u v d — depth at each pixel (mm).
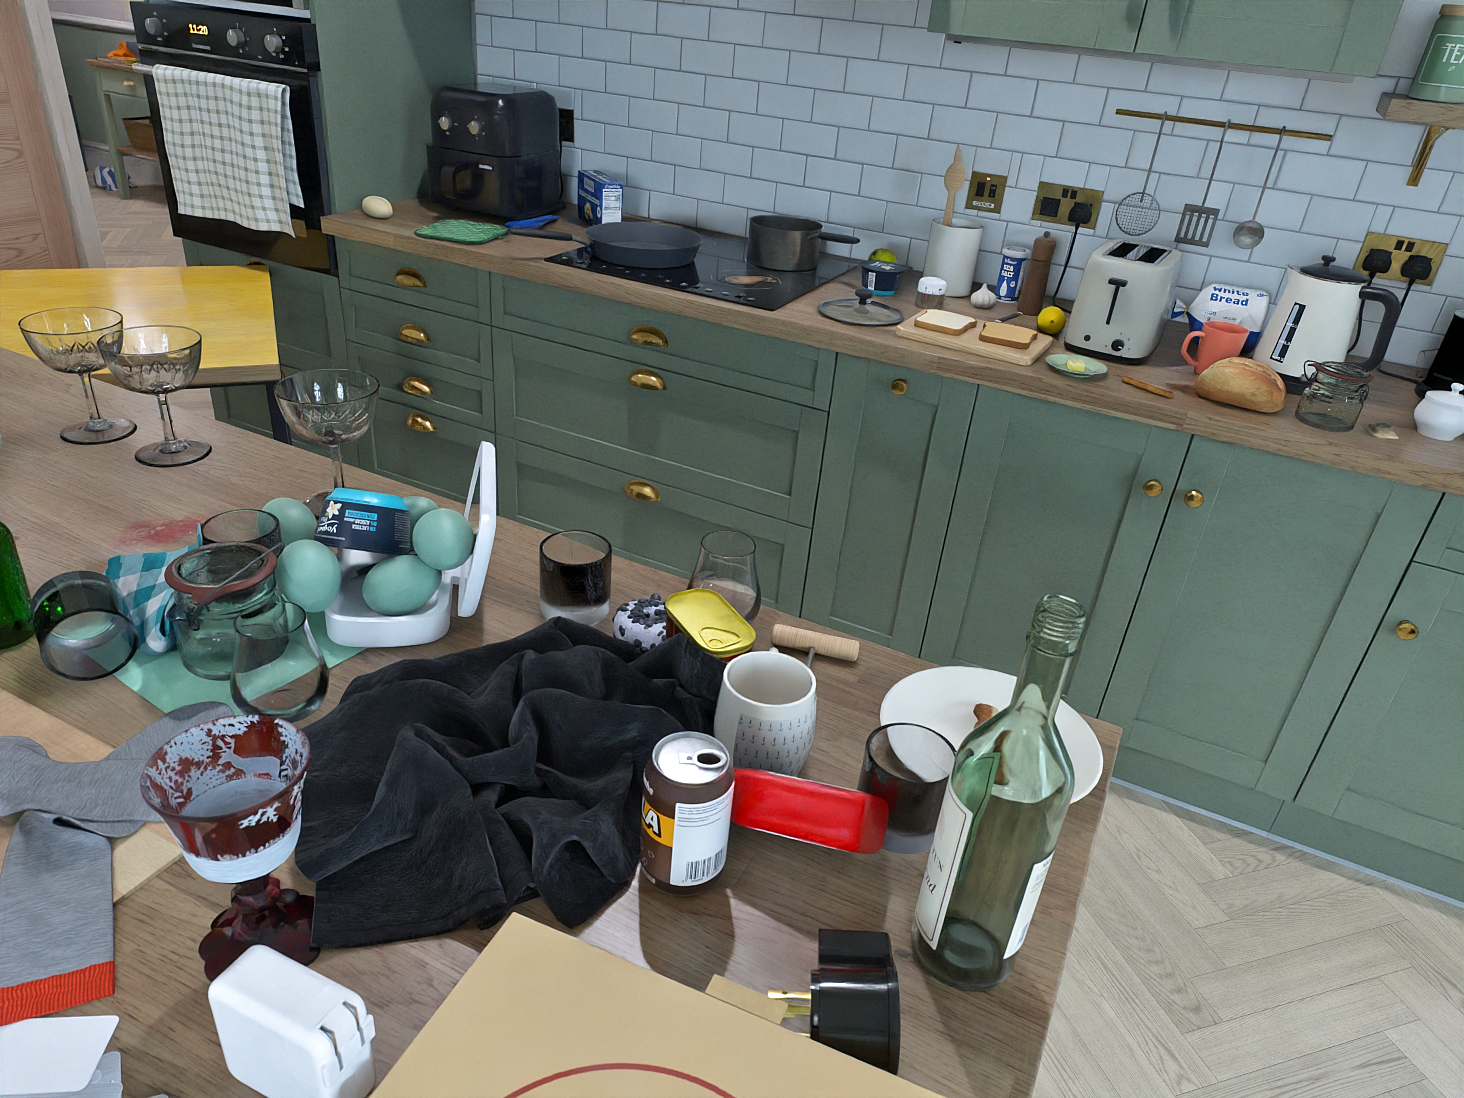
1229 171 2132
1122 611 2024
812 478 2226
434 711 859
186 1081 596
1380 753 1914
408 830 758
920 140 2391
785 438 2224
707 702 868
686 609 939
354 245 2558
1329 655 1874
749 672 870
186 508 1189
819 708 954
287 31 2345
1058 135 2253
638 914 728
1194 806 2202
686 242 2474
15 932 667
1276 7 1728
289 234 2612
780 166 2573
